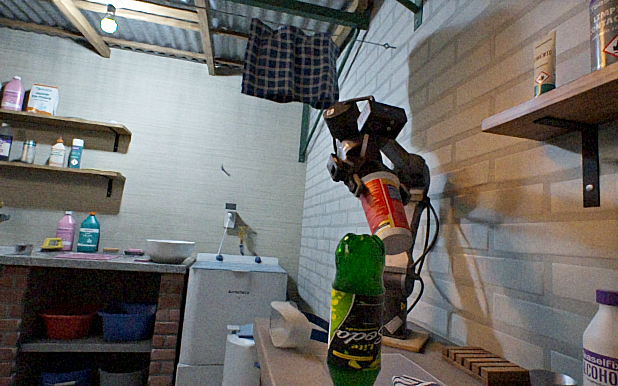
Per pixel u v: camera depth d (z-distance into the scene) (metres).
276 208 2.618
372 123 0.550
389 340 0.753
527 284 0.632
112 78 2.462
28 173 2.283
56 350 1.786
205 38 2.014
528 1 0.700
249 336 1.482
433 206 0.954
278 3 1.530
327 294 1.829
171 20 1.996
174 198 2.466
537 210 0.628
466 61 0.876
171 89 2.543
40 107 2.227
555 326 0.572
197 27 2.026
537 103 0.500
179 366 1.791
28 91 2.336
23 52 2.355
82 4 1.900
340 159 0.573
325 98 1.241
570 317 0.549
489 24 0.806
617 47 0.437
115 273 2.332
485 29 0.818
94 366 2.020
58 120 2.201
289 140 2.698
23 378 1.832
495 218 0.727
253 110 2.661
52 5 2.004
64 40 2.420
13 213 2.240
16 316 1.742
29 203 2.266
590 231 0.532
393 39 1.335
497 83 0.760
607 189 0.514
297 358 0.630
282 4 1.534
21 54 2.351
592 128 0.543
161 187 2.455
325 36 1.226
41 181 2.295
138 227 2.394
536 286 0.614
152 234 2.408
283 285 1.966
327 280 1.857
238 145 2.607
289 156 2.684
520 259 0.655
